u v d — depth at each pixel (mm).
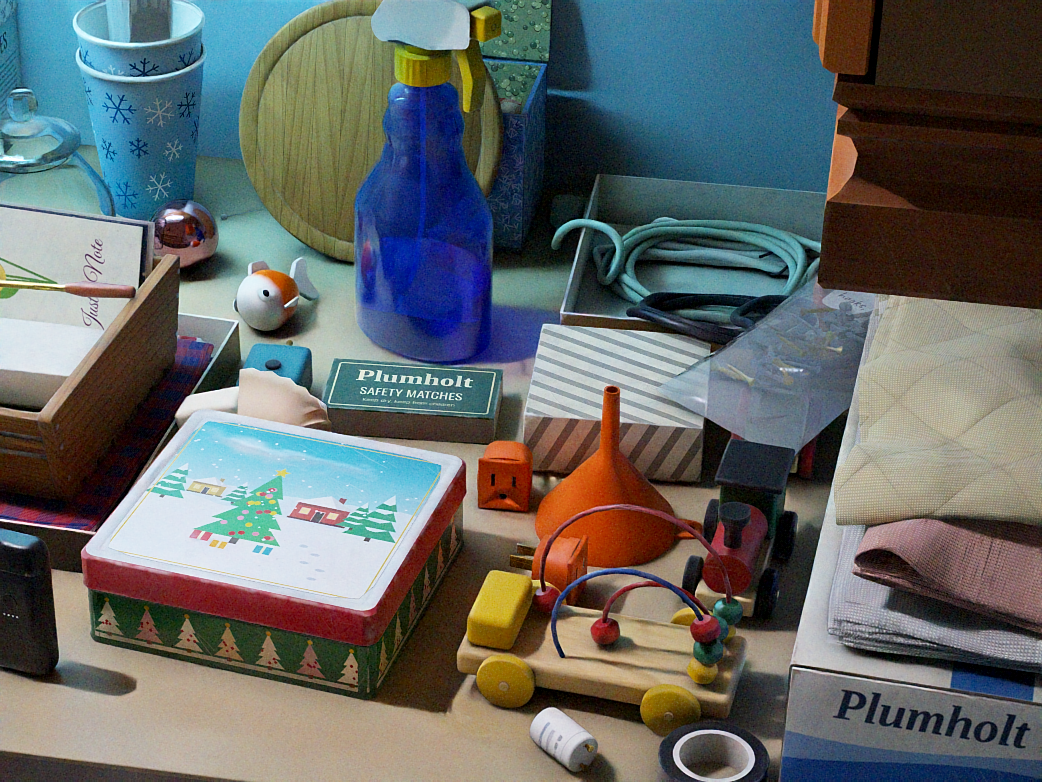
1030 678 1169
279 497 1393
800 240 1739
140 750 1293
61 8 1845
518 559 1405
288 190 1738
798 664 1174
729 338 1573
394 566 1337
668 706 1299
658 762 1269
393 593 1328
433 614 1399
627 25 1779
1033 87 778
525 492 1480
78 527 1428
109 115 1741
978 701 1157
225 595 1323
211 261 1747
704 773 1287
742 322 1586
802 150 1808
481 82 1539
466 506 1492
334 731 1310
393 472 1417
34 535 1418
